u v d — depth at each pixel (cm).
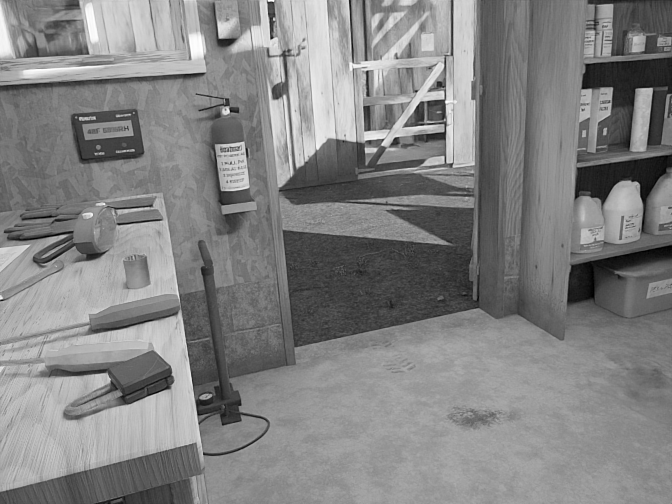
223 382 197.2
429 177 595.8
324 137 581.9
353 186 578.0
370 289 301.1
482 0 231.6
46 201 180.5
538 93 219.8
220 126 180.8
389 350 232.8
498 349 227.4
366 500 152.1
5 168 174.1
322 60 559.1
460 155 640.3
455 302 277.3
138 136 181.5
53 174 178.9
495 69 224.7
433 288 296.6
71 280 80.3
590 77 235.3
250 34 186.6
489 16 222.9
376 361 224.7
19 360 53.7
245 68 189.1
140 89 180.3
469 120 631.5
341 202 509.4
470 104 626.4
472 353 225.7
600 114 223.2
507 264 248.4
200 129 189.8
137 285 74.9
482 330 244.6
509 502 147.9
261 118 195.1
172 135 187.4
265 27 538.0
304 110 567.1
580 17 192.8
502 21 215.5
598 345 225.1
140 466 41.5
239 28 180.5
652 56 206.1
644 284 240.7
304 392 206.2
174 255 198.9
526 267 245.6
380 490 155.3
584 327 240.9
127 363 50.5
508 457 164.8
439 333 244.6
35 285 79.2
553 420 180.3
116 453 41.4
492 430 177.5
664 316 245.9
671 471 154.9
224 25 178.8
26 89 170.0
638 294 241.7
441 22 865.0
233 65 187.6
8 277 83.5
